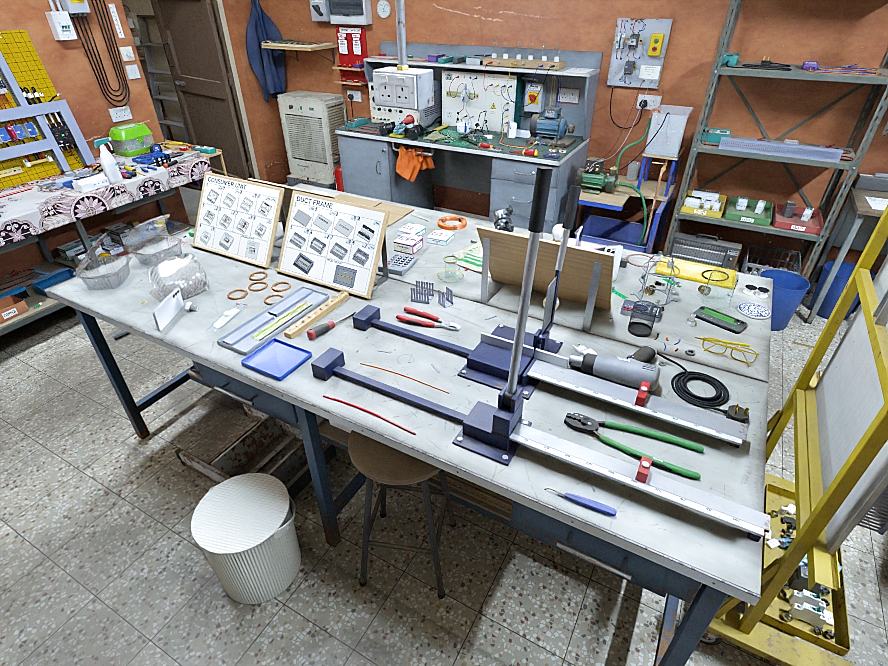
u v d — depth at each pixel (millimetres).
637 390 1346
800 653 1464
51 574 1835
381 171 3894
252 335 1636
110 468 2236
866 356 1362
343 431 2148
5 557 1890
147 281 1948
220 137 5118
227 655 1610
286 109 4536
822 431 1517
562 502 1110
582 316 1728
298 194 1947
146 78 5653
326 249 1895
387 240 2248
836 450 1365
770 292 1855
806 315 3230
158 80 5575
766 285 1898
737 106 3151
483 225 2381
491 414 1267
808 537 1236
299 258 1951
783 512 1834
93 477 2196
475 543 1928
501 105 3691
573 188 1350
